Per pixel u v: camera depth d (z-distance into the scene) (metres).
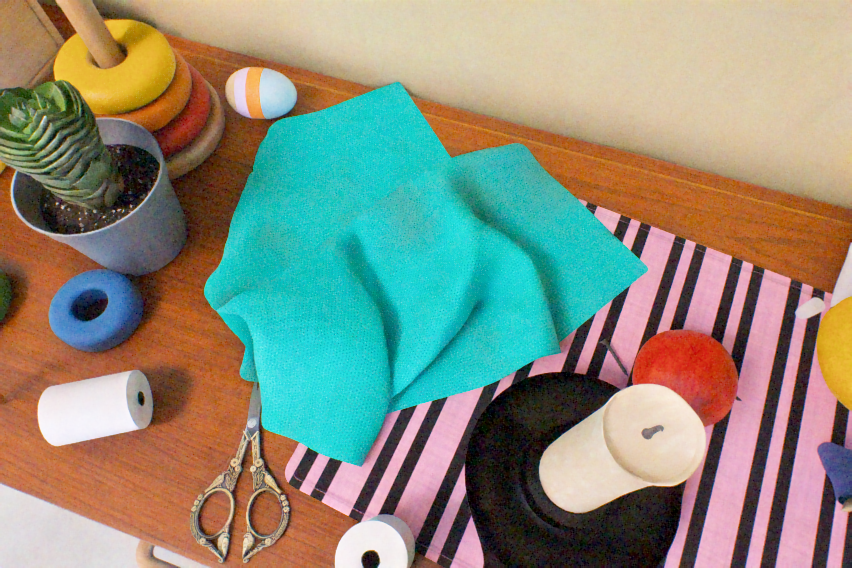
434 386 0.419
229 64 0.570
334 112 0.541
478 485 0.356
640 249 0.472
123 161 0.432
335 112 0.541
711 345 0.365
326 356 0.393
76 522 1.116
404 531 0.347
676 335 0.376
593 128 0.535
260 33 0.570
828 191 0.509
